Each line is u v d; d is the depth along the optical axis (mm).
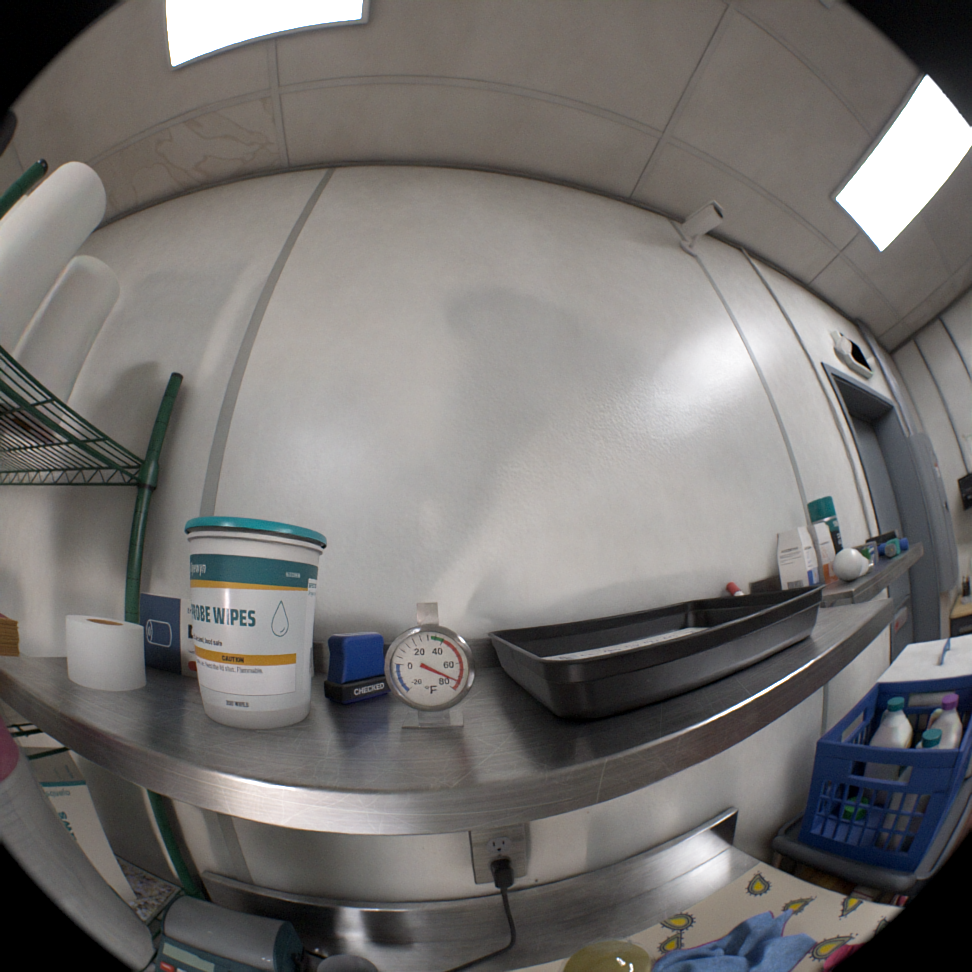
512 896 278
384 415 522
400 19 359
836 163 513
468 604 450
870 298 1094
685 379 671
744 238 1033
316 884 254
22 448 246
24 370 141
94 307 288
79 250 551
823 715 457
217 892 177
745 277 972
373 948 186
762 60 290
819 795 274
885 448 1149
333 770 134
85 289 260
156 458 404
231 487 442
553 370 607
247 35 257
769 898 139
